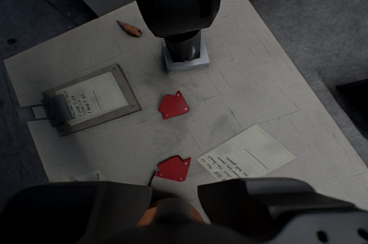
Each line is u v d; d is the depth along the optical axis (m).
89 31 0.273
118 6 1.189
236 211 0.051
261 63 0.220
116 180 0.245
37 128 0.278
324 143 0.200
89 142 0.258
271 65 0.218
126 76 0.255
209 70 0.232
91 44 0.271
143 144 0.242
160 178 0.233
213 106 0.227
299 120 0.207
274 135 0.211
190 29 0.129
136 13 0.260
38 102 0.281
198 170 0.225
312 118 0.204
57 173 0.264
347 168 0.194
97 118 0.245
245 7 0.229
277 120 0.211
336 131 0.199
